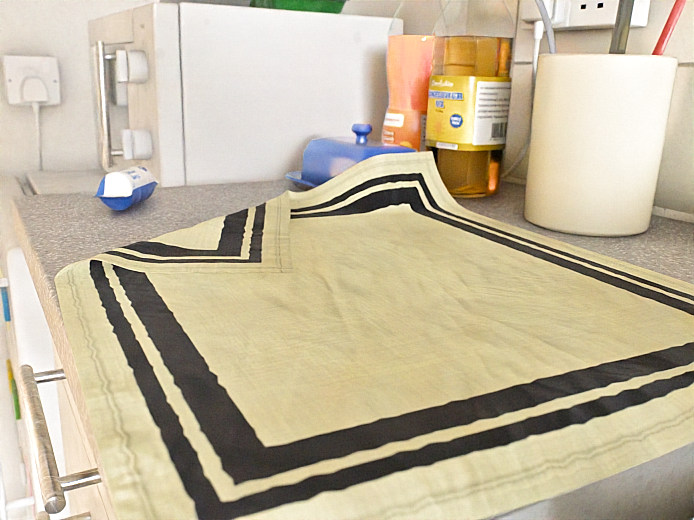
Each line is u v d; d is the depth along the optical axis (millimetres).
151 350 325
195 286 420
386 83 946
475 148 723
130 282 425
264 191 757
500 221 639
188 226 582
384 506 222
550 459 257
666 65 550
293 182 769
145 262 463
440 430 259
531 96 765
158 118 804
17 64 1151
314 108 900
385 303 401
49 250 496
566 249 538
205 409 271
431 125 750
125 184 625
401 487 229
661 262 512
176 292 408
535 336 356
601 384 302
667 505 337
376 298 409
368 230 582
